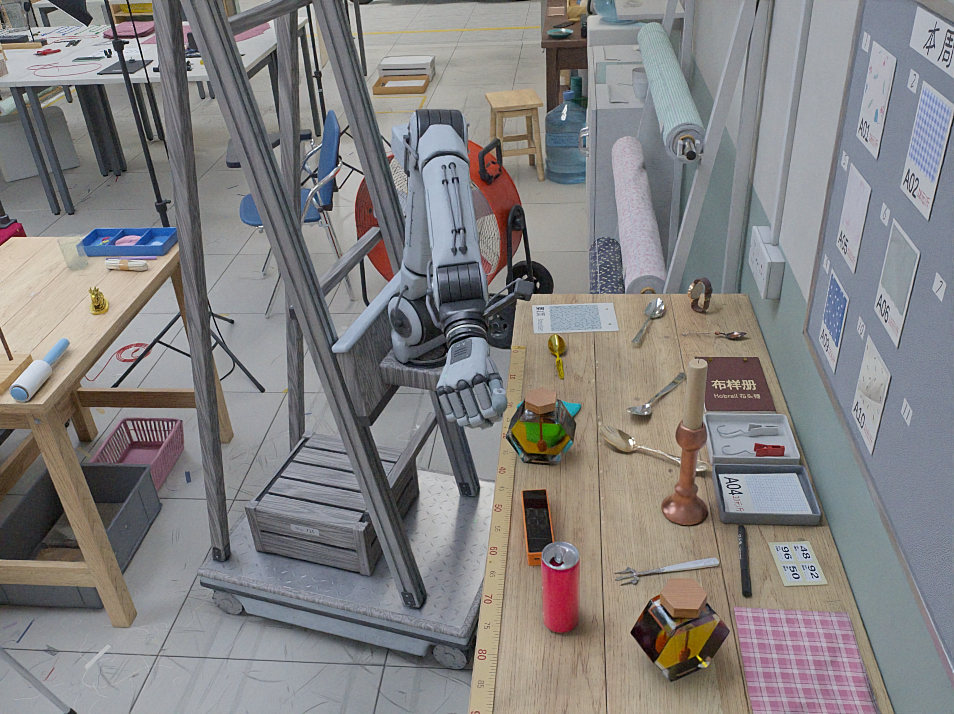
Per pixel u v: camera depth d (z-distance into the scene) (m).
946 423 0.935
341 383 1.820
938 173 0.954
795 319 1.620
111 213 4.919
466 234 1.335
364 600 2.162
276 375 3.387
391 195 2.038
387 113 6.270
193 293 1.824
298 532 2.231
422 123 1.504
